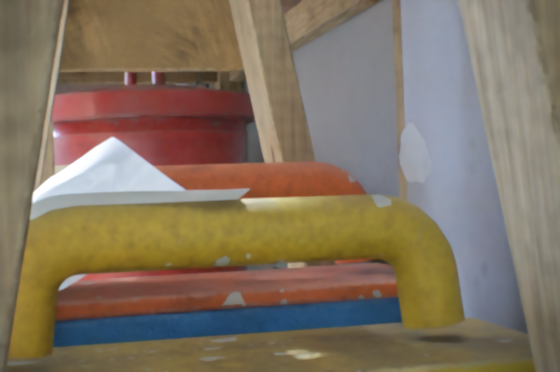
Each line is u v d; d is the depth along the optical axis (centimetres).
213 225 36.2
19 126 23.7
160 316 43.7
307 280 48.2
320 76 121.4
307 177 49.9
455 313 38.5
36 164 24.0
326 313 45.6
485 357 35.0
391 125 97.4
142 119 81.2
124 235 35.4
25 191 23.7
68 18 60.2
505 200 31.3
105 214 35.7
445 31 64.8
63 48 60.1
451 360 34.6
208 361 36.2
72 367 36.0
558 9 27.5
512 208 31.0
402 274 38.8
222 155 85.0
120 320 43.1
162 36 61.7
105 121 81.4
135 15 61.3
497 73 29.9
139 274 81.4
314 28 113.9
